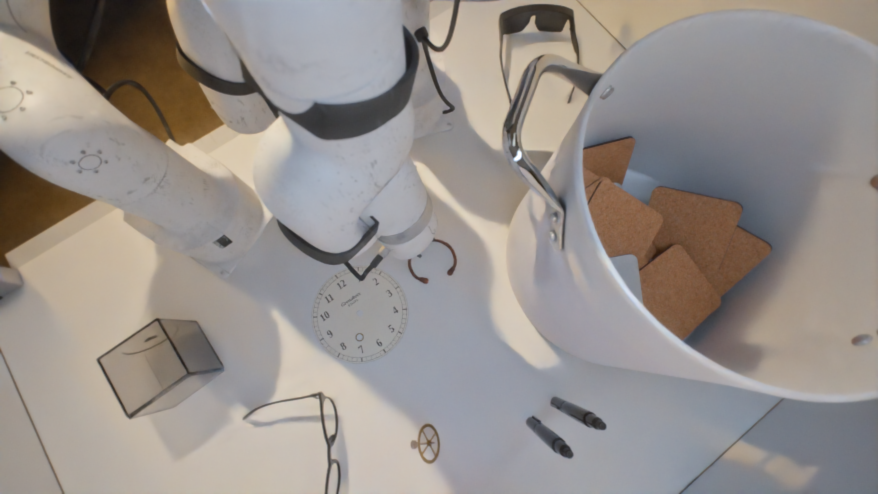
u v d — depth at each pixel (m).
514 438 0.478
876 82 0.303
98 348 0.503
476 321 0.512
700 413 0.485
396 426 0.481
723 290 0.475
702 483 0.455
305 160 0.229
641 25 0.568
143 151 0.343
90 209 0.552
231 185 0.477
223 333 0.508
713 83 0.375
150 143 0.354
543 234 0.353
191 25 0.310
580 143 0.271
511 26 0.608
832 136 0.348
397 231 0.384
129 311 0.515
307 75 0.158
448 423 0.482
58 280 0.525
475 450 0.475
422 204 0.384
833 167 0.358
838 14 0.385
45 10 0.328
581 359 0.500
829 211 0.369
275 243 0.537
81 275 0.526
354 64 0.160
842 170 0.352
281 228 0.320
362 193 0.254
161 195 0.381
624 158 0.494
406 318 0.511
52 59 0.304
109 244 0.537
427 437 0.478
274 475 0.468
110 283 0.524
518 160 0.278
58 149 0.282
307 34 0.138
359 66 0.163
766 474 0.409
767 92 0.362
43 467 0.462
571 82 0.315
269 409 0.486
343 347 0.502
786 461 0.407
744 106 0.386
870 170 0.331
